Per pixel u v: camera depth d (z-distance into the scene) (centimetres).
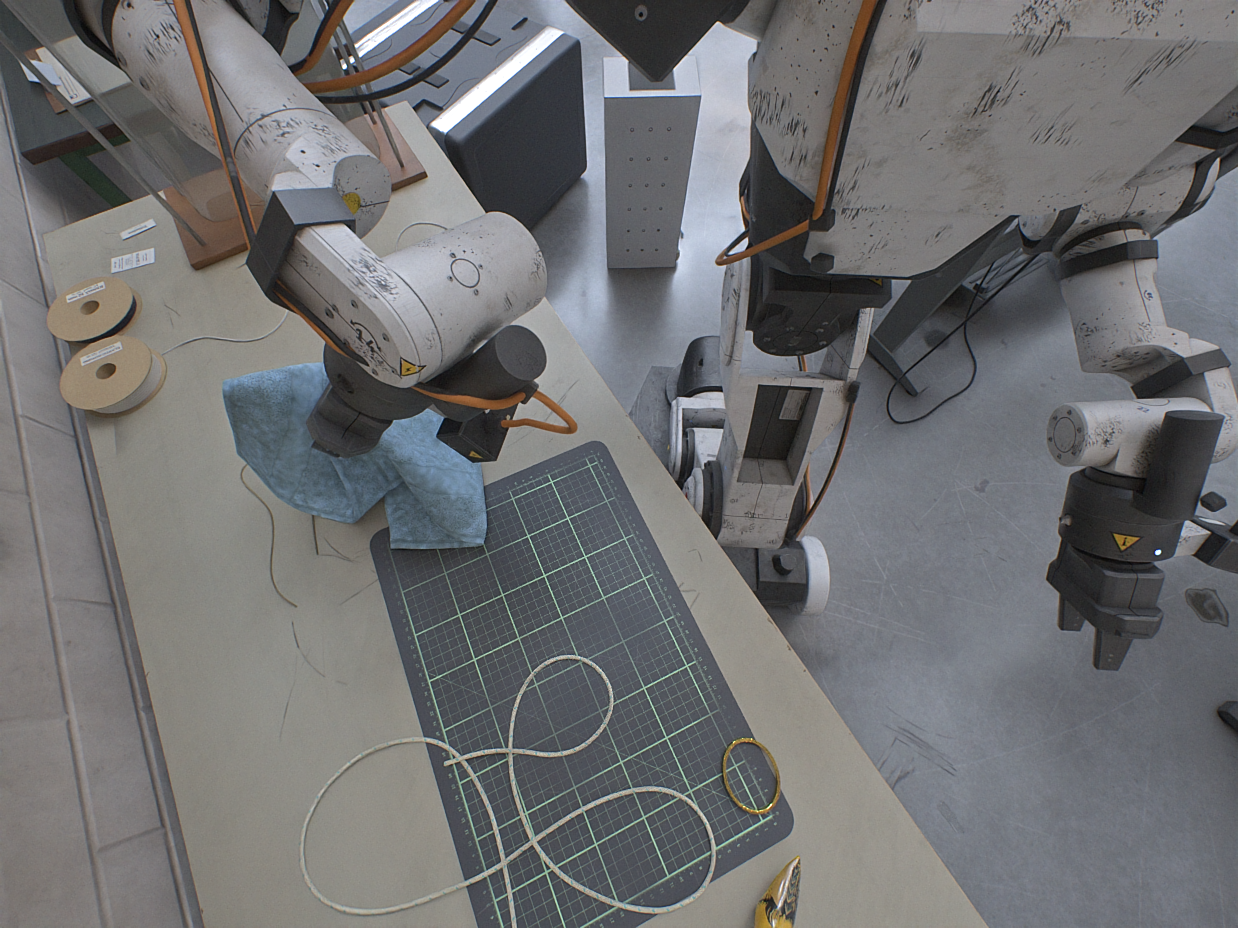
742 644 52.2
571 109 164.2
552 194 180.0
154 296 70.1
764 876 44.8
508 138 147.1
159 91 26.3
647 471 59.6
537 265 31.0
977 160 30.0
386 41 149.8
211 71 25.5
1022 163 30.0
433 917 43.8
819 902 44.0
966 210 34.0
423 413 55.8
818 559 115.7
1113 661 52.7
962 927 43.3
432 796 47.2
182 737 49.2
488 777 47.5
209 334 67.6
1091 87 25.3
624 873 44.7
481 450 41.1
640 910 43.3
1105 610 50.3
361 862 45.3
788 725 49.3
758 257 60.0
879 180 32.0
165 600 54.3
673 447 113.4
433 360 26.8
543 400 32.8
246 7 30.5
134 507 58.3
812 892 44.3
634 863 44.9
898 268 42.3
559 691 50.3
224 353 66.4
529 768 47.8
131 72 26.6
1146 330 47.3
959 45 23.8
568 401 63.3
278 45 33.5
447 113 136.9
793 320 57.1
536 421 38.7
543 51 147.5
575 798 46.8
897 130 28.4
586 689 50.4
